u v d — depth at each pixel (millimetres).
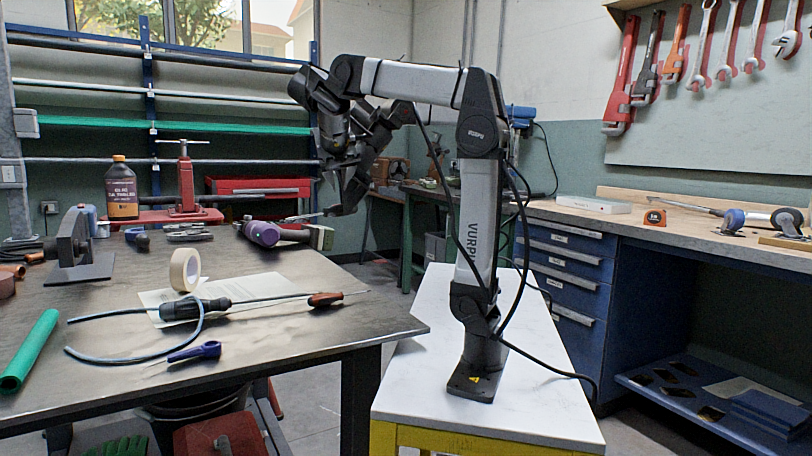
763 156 1883
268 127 3554
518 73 3084
